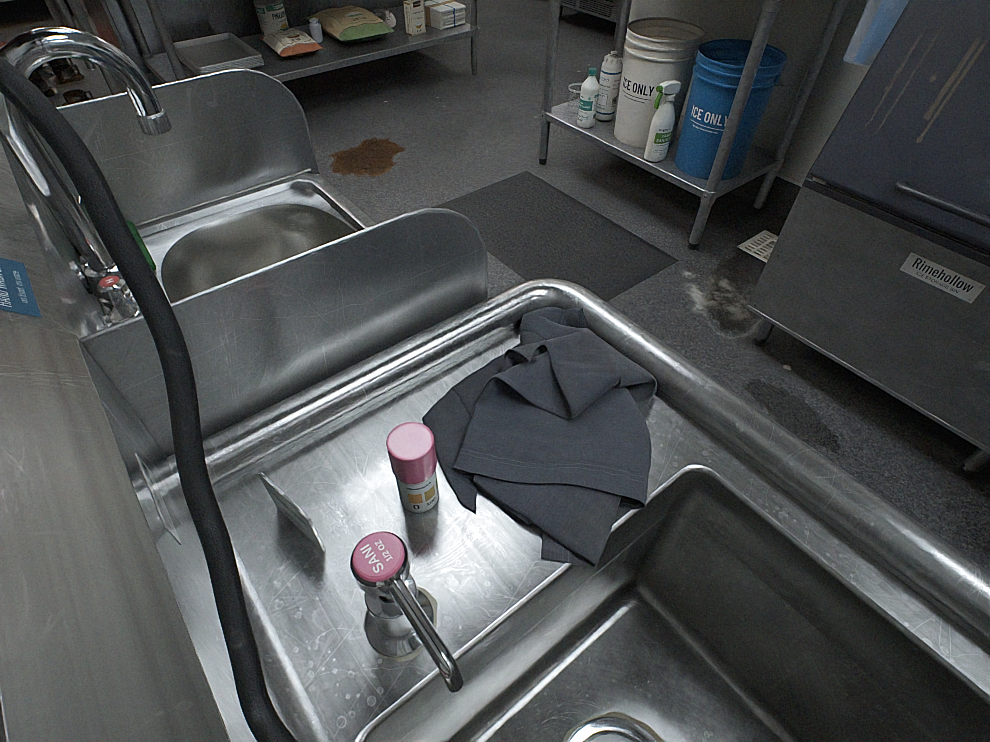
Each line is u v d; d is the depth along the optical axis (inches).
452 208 94.16
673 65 79.27
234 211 30.04
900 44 46.77
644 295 78.81
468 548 16.64
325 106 124.07
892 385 57.82
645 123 85.84
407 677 14.25
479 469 17.92
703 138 78.01
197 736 7.69
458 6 129.19
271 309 17.10
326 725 13.52
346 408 19.50
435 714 16.68
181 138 27.62
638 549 21.57
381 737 14.40
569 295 22.88
